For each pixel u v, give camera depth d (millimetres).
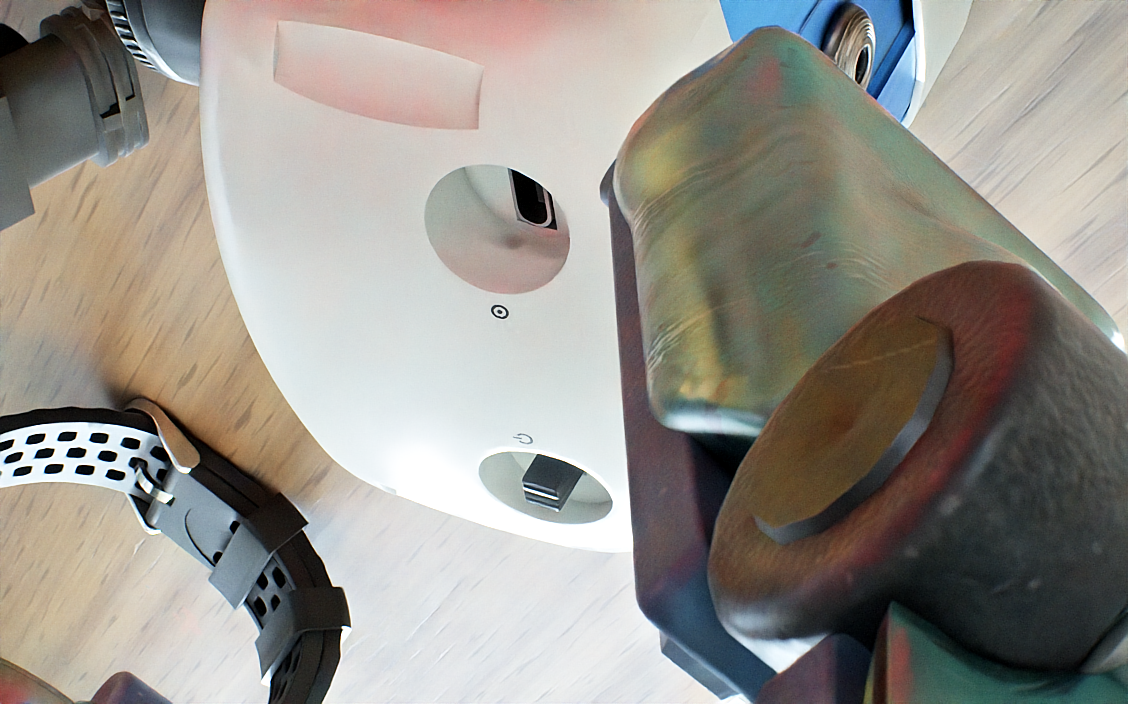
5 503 459
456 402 204
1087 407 74
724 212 105
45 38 337
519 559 395
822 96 114
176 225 372
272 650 413
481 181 196
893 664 70
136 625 469
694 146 113
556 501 210
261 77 193
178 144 358
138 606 464
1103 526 73
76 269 393
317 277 201
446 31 185
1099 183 285
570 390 199
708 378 92
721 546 81
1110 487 73
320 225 197
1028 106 282
